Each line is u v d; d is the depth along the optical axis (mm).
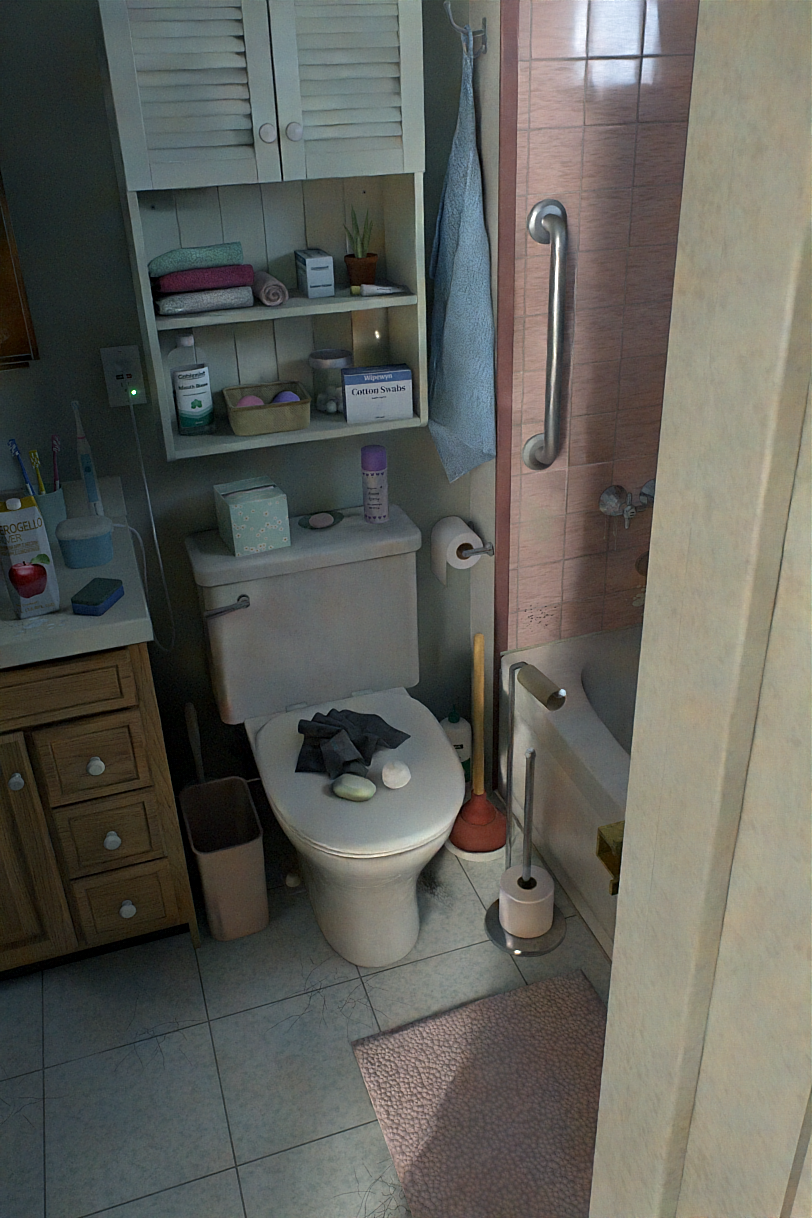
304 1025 1892
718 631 302
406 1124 1698
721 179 280
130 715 1739
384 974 1993
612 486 2196
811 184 234
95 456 1969
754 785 317
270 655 2060
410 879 1891
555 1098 1732
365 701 2071
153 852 1883
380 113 1665
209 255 1706
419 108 1675
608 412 2116
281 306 1787
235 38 1553
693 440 316
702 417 309
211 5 1515
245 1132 1704
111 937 1940
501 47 1722
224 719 2107
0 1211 1598
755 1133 356
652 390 2125
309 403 1887
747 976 342
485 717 2454
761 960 332
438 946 2052
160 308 1719
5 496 1929
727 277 267
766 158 245
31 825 1769
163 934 2091
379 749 1920
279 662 2074
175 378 1832
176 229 1827
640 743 387
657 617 357
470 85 1796
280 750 1931
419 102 1671
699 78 281
